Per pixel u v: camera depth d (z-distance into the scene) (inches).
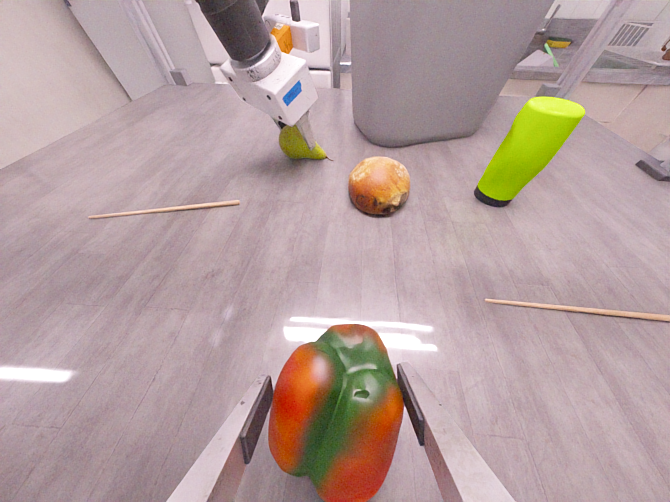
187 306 9.03
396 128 16.41
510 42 13.74
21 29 27.54
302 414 3.34
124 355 7.84
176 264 10.33
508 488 5.94
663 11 39.58
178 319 8.69
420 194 14.04
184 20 30.50
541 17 13.20
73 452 6.24
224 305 9.09
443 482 2.67
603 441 6.59
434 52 12.96
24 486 5.82
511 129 11.18
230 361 7.78
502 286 9.89
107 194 13.49
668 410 7.11
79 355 7.81
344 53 35.58
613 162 17.01
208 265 10.33
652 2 39.02
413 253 11.00
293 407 3.42
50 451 6.25
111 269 10.09
